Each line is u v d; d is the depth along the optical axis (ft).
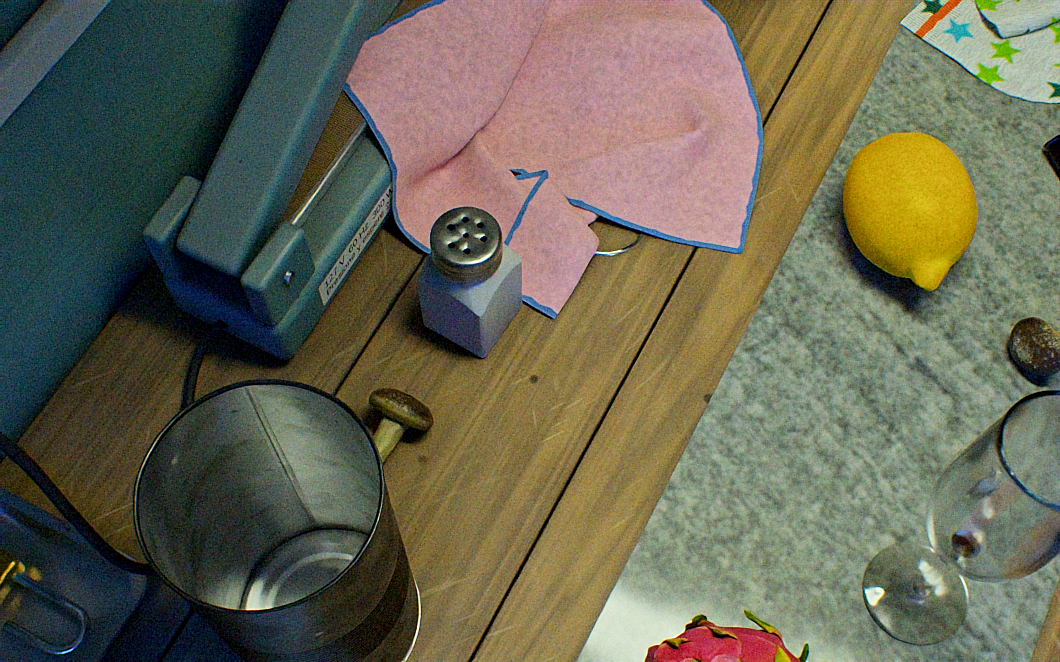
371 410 2.438
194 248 2.227
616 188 2.618
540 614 2.263
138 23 2.228
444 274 2.270
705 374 2.473
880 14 2.871
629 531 2.332
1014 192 2.655
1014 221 2.624
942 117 2.740
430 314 2.443
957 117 2.740
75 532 2.261
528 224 2.569
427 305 2.414
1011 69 2.788
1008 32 2.802
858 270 2.571
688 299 2.546
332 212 2.435
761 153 2.697
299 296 2.359
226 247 2.215
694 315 2.530
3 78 1.905
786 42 2.835
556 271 2.542
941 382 2.461
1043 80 2.775
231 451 1.899
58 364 2.472
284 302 2.298
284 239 2.232
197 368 2.424
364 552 1.654
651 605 2.266
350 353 2.491
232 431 1.849
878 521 2.336
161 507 1.774
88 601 2.262
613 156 2.624
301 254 2.274
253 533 2.182
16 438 2.450
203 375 2.470
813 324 2.517
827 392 2.451
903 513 2.343
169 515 1.813
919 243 2.391
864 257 2.585
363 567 1.686
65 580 2.279
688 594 2.275
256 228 2.216
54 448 2.402
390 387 2.459
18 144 2.074
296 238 2.236
